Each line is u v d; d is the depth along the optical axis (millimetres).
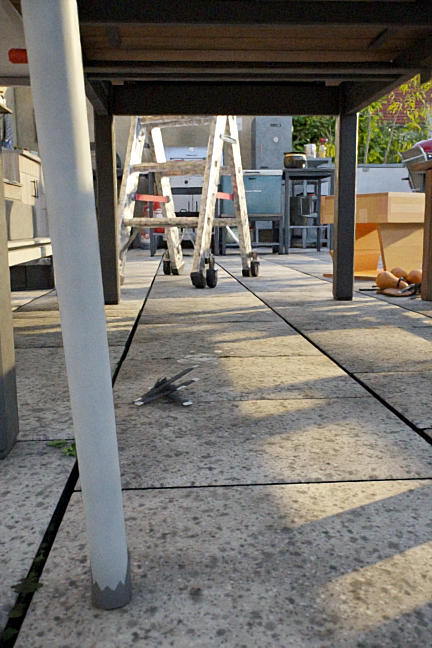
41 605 406
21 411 841
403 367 1075
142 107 1923
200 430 753
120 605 401
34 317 1733
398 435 728
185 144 7494
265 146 7049
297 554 466
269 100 1943
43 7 265
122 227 2665
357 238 3048
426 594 414
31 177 5575
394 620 387
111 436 359
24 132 7356
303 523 515
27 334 1456
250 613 396
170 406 856
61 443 711
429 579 432
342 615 393
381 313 1742
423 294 2023
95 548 385
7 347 667
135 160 2746
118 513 380
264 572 442
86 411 345
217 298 2152
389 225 2783
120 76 1453
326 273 2983
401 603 405
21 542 487
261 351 1228
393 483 593
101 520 375
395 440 711
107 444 357
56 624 387
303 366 1091
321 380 991
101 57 1518
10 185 4784
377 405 851
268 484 601
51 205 301
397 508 540
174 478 609
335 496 566
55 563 457
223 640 370
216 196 2712
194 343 1322
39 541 491
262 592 418
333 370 1059
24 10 269
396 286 2204
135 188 2758
